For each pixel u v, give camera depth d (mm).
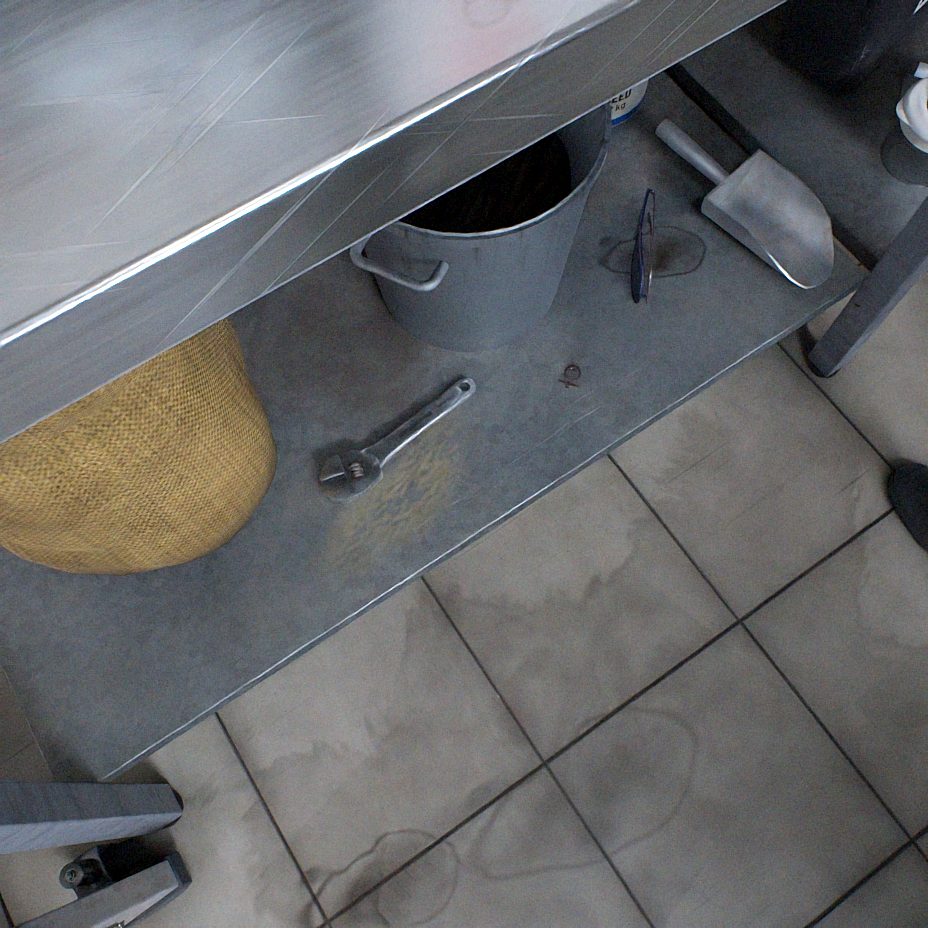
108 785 813
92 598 865
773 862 943
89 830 759
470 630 1044
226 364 754
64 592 868
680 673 1019
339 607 856
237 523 840
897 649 1024
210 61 221
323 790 981
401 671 1028
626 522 1089
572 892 938
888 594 1048
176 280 209
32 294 196
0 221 204
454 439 919
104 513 673
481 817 967
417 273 796
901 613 1040
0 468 572
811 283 976
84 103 216
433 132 221
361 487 886
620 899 934
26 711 826
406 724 1006
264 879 949
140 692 830
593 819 964
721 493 1100
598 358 950
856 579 1056
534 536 1085
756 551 1072
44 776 994
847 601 1046
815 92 1080
